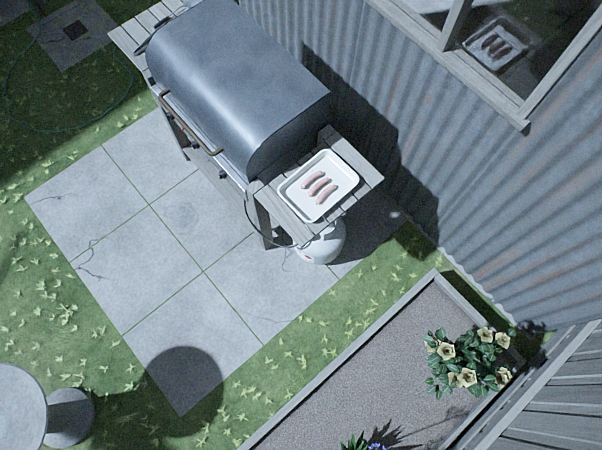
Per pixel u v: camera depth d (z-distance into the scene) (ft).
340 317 8.353
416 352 7.644
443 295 8.010
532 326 7.935
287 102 5.905
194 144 6.869
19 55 10.318
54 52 10.376
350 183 6.329
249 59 6.142
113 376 7.943
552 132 4.902
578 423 5.173
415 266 8.711
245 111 5.858
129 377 7.941
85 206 9.064
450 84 5.711
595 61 4.031
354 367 7.565
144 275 8.583
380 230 8.957
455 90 5.655
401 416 7.300
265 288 8.523
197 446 7.570
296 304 8.424
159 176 9.316
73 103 9.923
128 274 8.586
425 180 7.609
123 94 10.018
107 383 7.901
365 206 9.133
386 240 8.889
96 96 9.993
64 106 9.893
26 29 10.627
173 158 9.466
